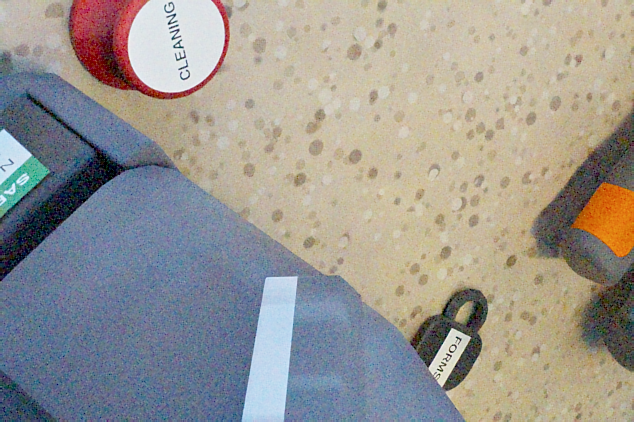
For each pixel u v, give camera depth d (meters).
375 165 0.290
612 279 0.312
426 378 0.135
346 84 0.276
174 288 0.145
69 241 0.165
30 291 0.161
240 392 0.127
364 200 0.292
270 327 0.097
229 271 0.143
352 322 0.100
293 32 0.262
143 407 0.133
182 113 0.254
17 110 0.204
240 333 0.134
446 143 0.300
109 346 0.144
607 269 0.309
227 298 0.139
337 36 0.269
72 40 0.231
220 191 0.267
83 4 0.226
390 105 0.285
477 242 0.320
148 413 0.132
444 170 0.303
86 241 0.163
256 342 0.094
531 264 0.336
